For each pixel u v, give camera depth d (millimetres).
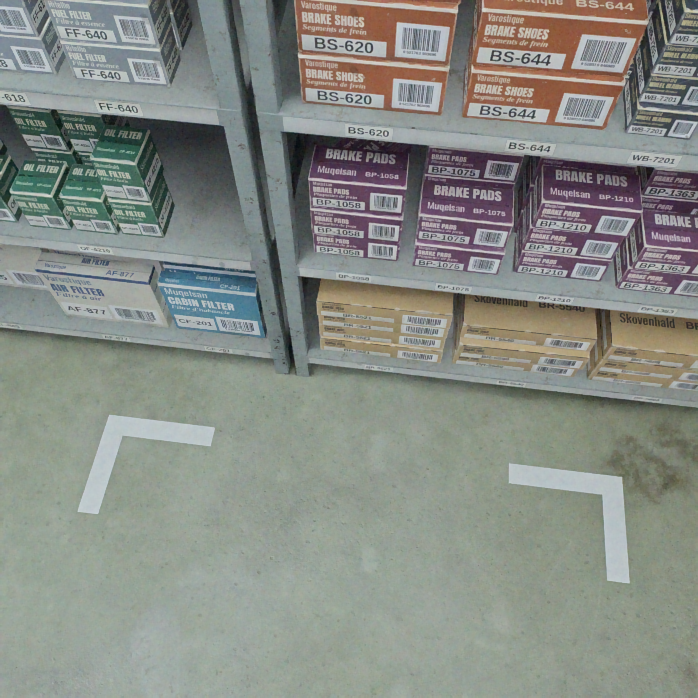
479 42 875
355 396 1723
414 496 1596
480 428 1683
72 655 1423
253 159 1085
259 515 1572
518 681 1405
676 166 969
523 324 1490
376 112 981
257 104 969
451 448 1656
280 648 1433
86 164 1341
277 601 1479
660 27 867
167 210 1341
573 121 958
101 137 1188
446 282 1296
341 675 1408
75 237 1341
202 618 1461
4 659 1418
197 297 1534
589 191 1127
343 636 1445
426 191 1218
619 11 831
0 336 1802
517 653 1431
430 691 1395
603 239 1188
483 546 1540
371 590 1492
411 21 853
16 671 1407
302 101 987
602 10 832
